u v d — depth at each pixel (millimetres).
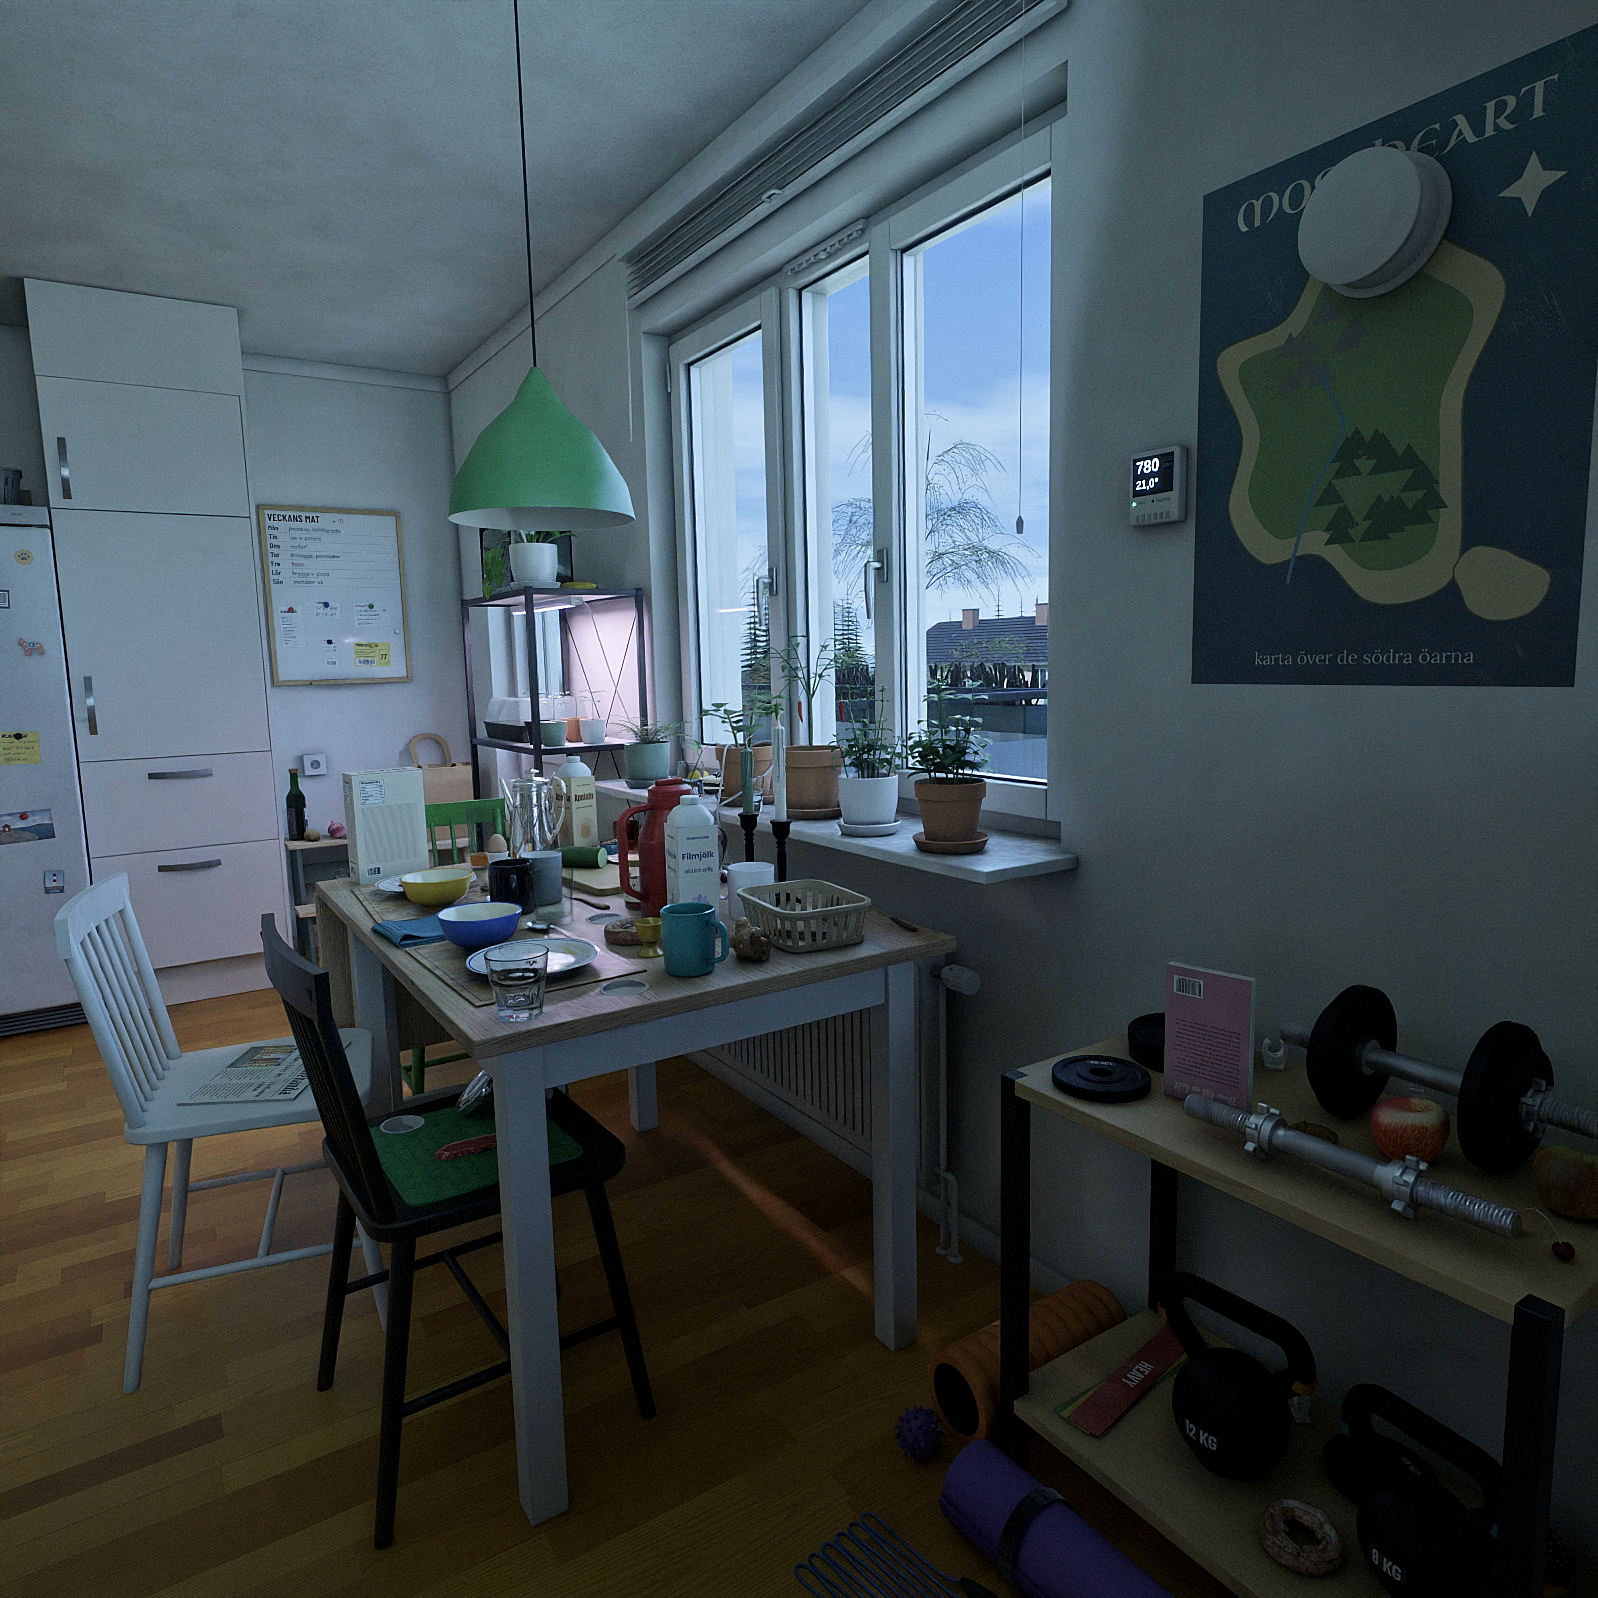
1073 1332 1673
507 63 2213
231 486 3697
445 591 4720
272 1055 2044
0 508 3318
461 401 4508
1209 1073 1327
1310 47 1356
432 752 4756
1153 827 1675
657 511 3107
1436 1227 1049
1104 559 1708
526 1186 1407
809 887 1859
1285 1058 1448
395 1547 1438
